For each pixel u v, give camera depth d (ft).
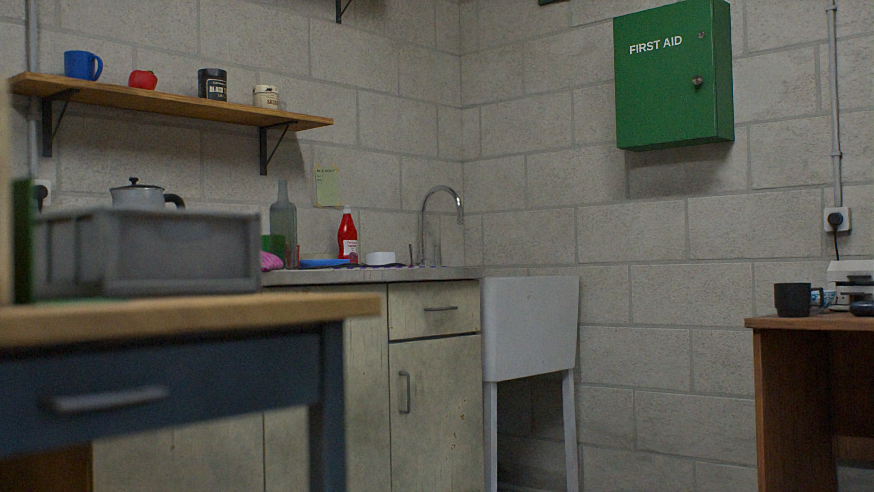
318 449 3.710
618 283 10.417
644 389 10.179
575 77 10.841
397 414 8.133
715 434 9.595
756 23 9.332
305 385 3.617
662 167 10.047
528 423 11.267
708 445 9.648
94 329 2.799
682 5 9.365
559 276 10.214
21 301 3.070
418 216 11.340
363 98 10.677
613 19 9.924
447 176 11.810
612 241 10.472
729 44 9.462
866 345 8.405
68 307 2.855
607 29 10.547
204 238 4.375
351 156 10.488
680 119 9.369
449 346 8.724
